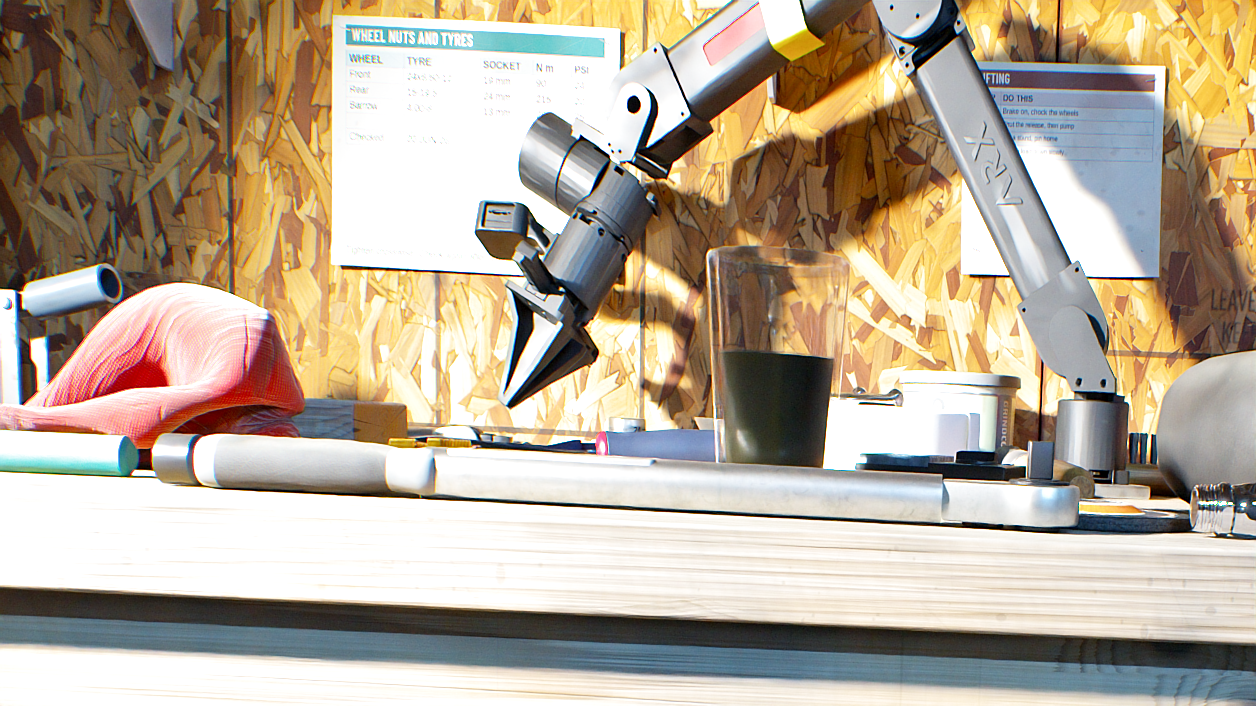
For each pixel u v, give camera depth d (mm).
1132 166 1220
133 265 1208
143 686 587
